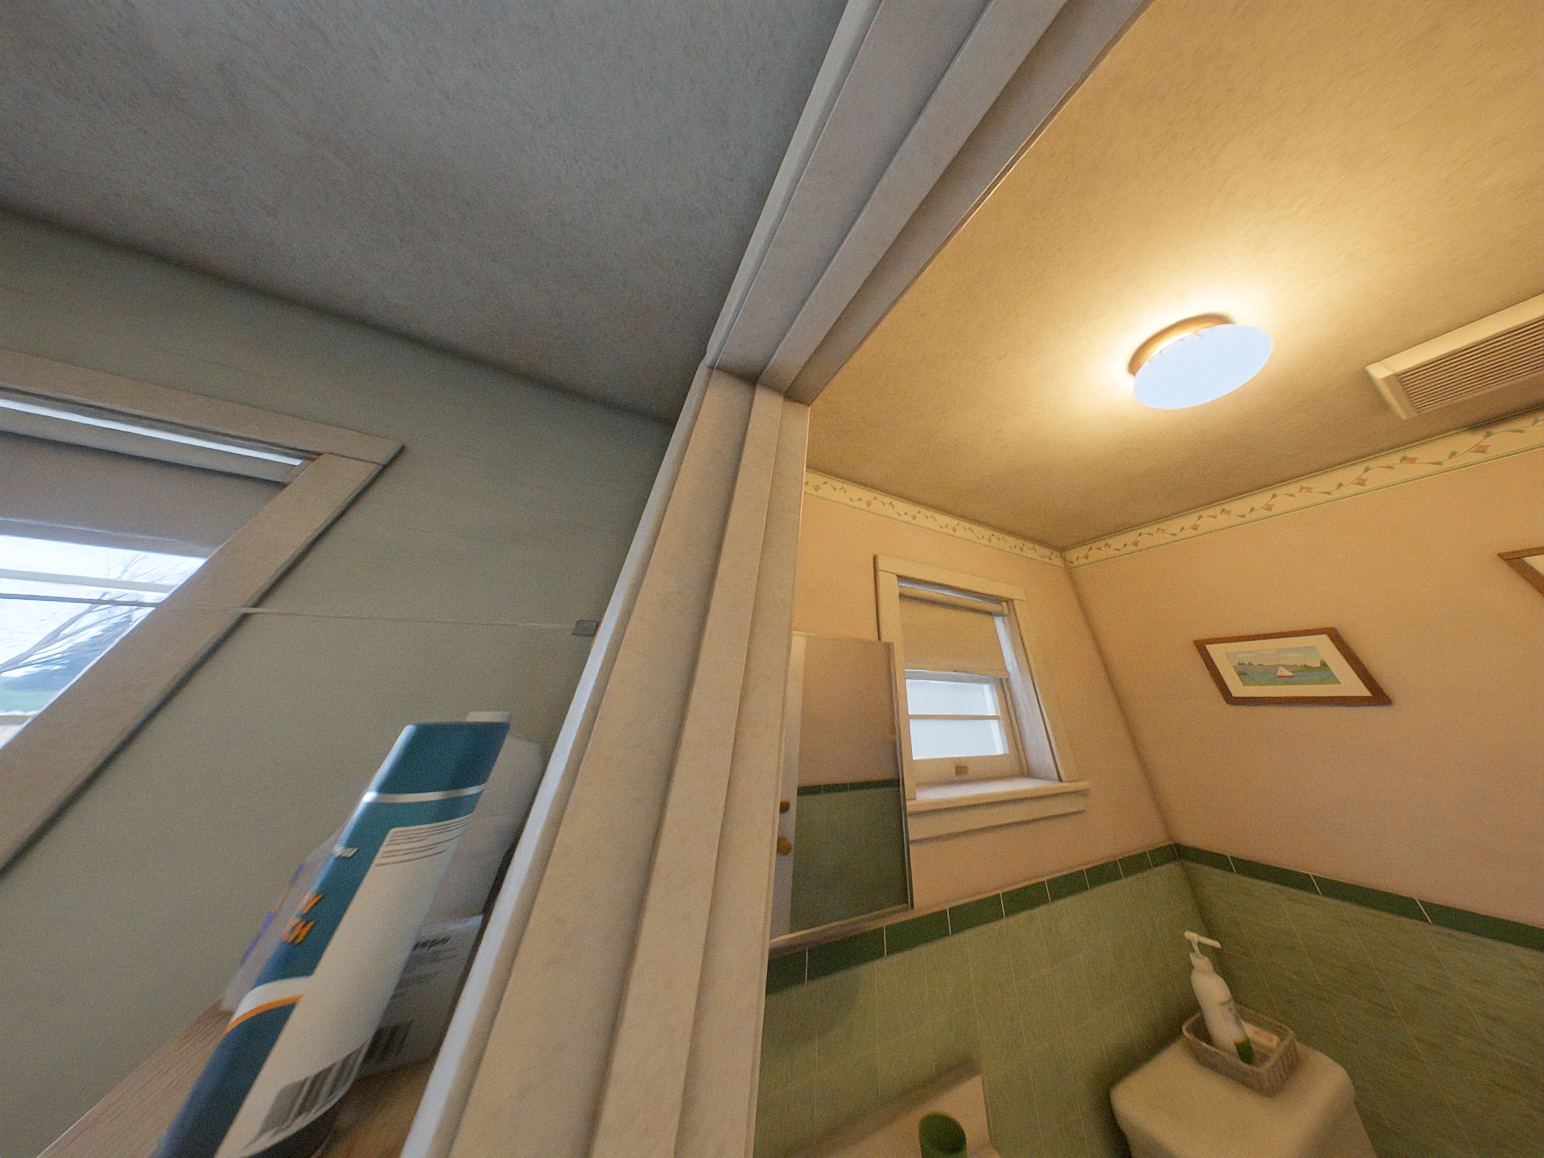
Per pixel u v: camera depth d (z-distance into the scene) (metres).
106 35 0.437
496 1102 0.156
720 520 0.346
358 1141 0.208
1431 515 0.977
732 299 0.387
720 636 0.283
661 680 0.260
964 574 1.306
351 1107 0.225
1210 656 1.220
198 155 0.533
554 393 0.902
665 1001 0.184
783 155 0.521
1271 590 1.169
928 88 0.242
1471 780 0.828
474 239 0.623
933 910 0.737
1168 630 1.345
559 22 0.422
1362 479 1.091
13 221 0.594
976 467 1.184
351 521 0.613
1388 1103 0.787
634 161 0.530
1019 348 0.791
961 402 0.934
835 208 0.301
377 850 0.240
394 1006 0.259
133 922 0.382
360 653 0.547
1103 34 0.222
